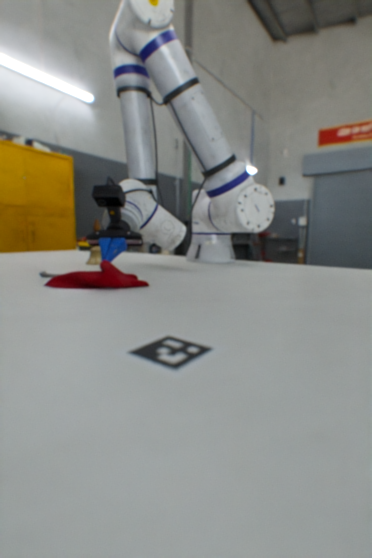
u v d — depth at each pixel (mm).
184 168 5370
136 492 132
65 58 3412
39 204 2869
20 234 2726
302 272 904
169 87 828
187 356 277
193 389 219
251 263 1155
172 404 200
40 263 1043
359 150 7153
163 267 980
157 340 317
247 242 6616
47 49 3238
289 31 7853
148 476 141
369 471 145
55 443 162
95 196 681
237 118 6927
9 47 2936
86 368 251
